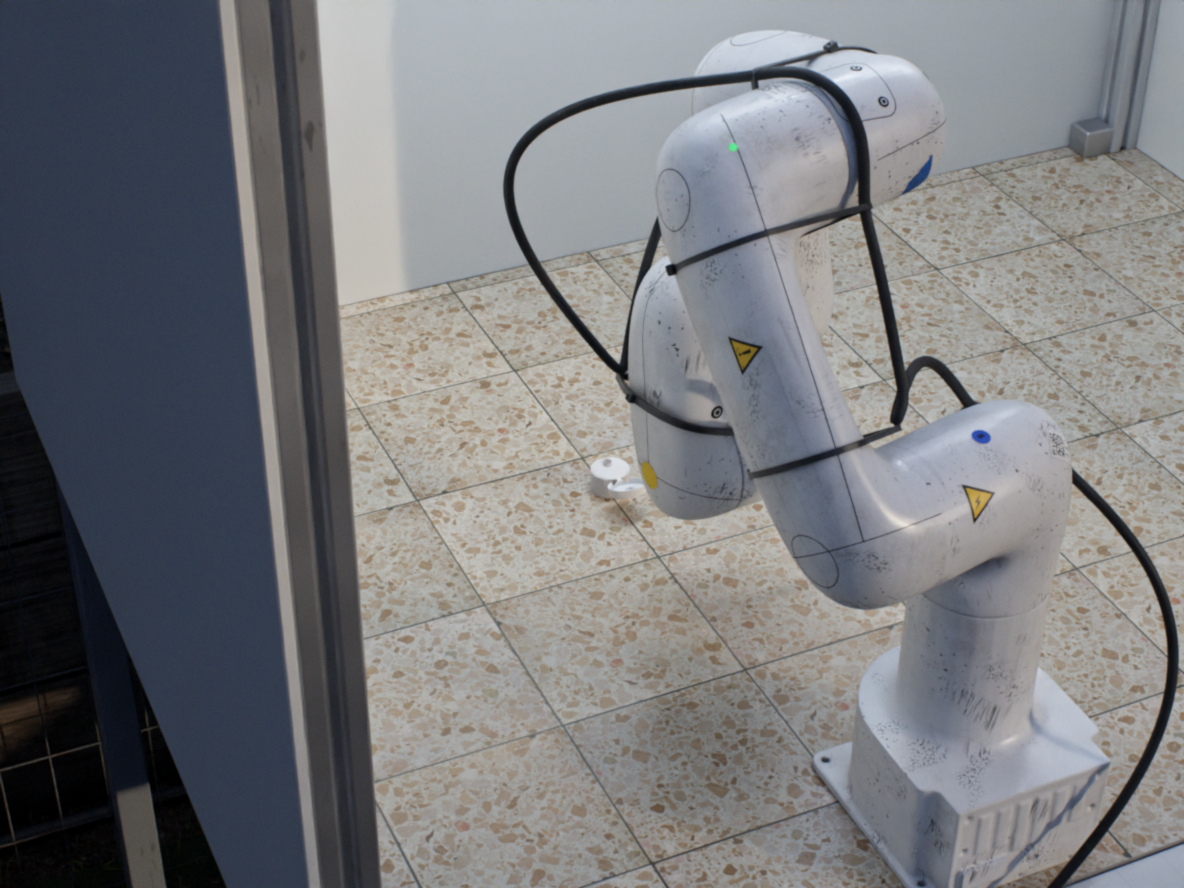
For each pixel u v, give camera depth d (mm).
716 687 1374
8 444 2074
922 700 1214
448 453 1589
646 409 1252
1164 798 1293
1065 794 1207
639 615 1434
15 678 2229
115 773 1874
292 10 735
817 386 1060
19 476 2099
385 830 1267
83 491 1420
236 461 885
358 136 1682
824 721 1348
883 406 1644
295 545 861
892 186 1125
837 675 1385
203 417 933
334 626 900
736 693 1370
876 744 1228
